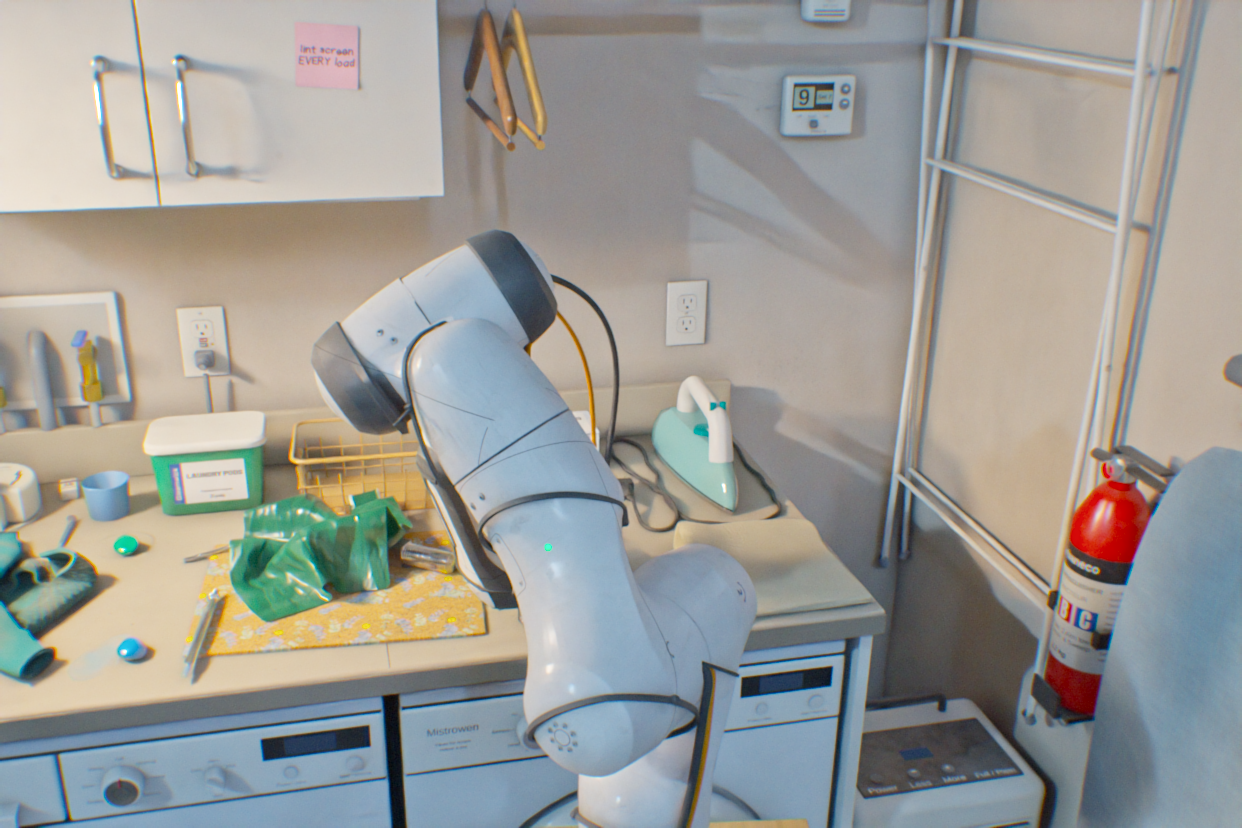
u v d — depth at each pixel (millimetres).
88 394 1864
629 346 2099
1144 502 1564
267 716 1478
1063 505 1837
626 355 2104
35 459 1894
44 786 1442
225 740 1475
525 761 1594
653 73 1930
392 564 1665
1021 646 1985
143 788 1460
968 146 2021
